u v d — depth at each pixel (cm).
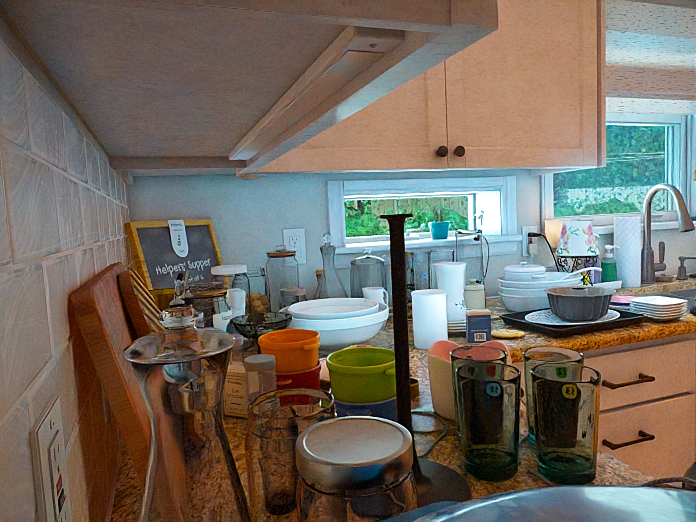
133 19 36.6
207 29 39.1
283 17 31.2
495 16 35.2
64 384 42.4
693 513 17.8
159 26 38.1
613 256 213.6
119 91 55.6
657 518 17.4
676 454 143.7
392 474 35.6
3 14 34.7
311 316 120.0
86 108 62.7
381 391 73.6
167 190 152.9
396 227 57.1
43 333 36.5
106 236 82.9
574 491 20.3
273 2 30.0
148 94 57.5
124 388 47.8
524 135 156.7
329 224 169.3
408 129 143.4
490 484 62.3
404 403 58.9
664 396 143.4
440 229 186.7
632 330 134.1
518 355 120.8
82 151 63.3
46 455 32.7
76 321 50.2
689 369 143.2
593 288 149.8
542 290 159.4
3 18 35.3
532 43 155.4
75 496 42.8
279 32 40.5
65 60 44.6
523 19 153.7
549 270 192.5
